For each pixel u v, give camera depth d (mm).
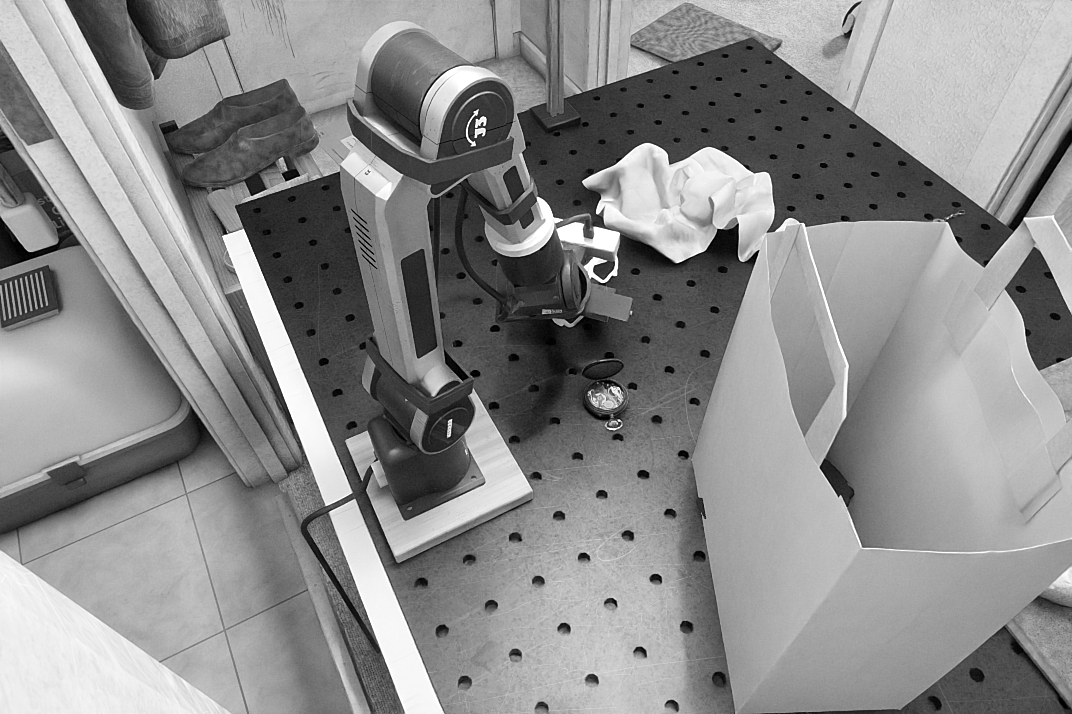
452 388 631
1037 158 1178
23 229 1071
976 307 524
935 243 553
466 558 747
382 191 481
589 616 702
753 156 1109
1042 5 1056
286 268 990
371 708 1345
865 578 417
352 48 2356
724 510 660
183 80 2179
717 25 2686
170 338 1240
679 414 836
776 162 1099
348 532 763
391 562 739
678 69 1253
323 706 1349
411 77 465
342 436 829
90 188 1005
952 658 540
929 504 585
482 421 815
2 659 163
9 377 1332
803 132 1141
